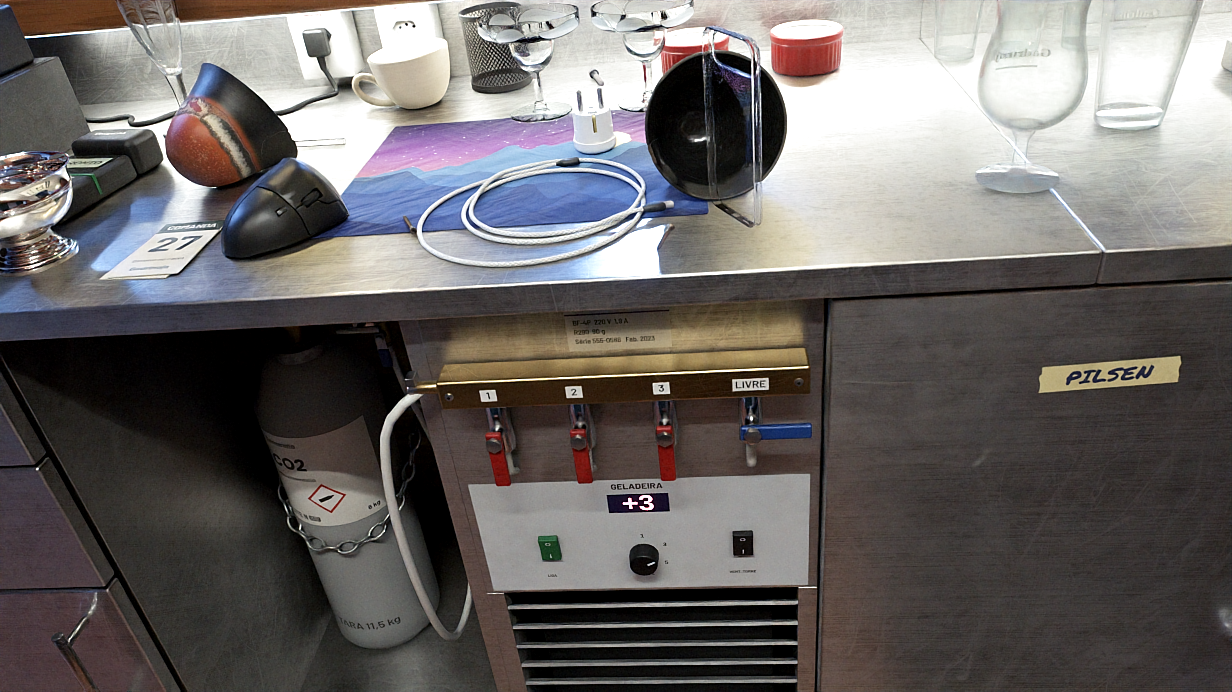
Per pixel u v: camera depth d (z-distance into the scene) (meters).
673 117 0.878
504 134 1.025
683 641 0.992
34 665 1.036
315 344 1.182
